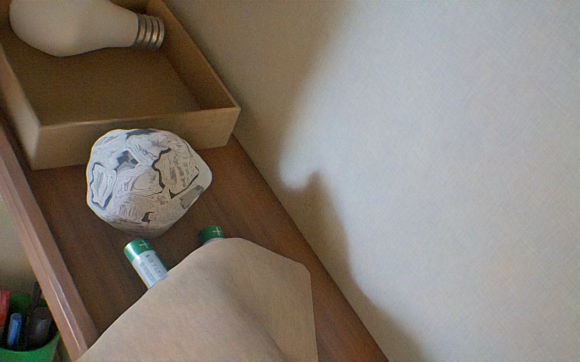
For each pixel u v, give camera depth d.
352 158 0.454
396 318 0.445
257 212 0.507
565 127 0.334
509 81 0.354
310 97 0.477
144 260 0.431
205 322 0.350
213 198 0.502
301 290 0.458
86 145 0.473
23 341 0.909
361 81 0.436
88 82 0.538
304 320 0.442
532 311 0.364
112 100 0.533
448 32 0.379
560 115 0.335
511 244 0.368
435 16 0.384
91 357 0.353
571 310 0.347
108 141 0.438
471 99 0.374
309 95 0.477
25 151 0.469
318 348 0.444
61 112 0.508
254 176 0.531
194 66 0.556
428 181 0.406
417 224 0.418
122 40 0.553
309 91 0.477
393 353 0.452
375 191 0.442
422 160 0.407
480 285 0.388
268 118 0.518
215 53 0.560
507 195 0.365
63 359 0.980
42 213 0.447
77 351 0.397
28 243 0.437
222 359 0.334
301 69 0.480
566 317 0.349
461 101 0.379
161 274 0.426
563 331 0.352
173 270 0.400
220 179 0.517
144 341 0.350
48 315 0.828
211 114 0.508
